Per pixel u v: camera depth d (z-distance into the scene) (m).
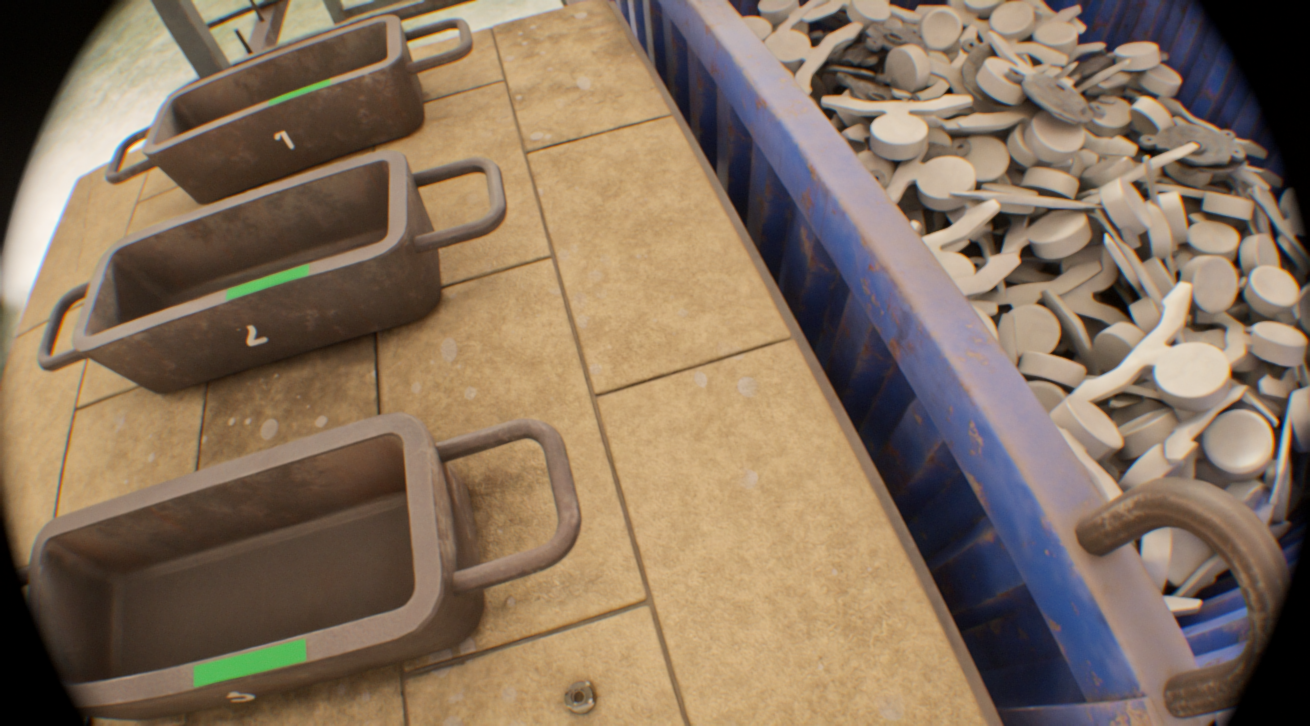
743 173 0.484
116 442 0.332
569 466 0.244
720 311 0.340
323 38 0.443
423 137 0.458
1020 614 0.276
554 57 0.502
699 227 0.377
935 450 0.289
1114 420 0.513
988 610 0.291
